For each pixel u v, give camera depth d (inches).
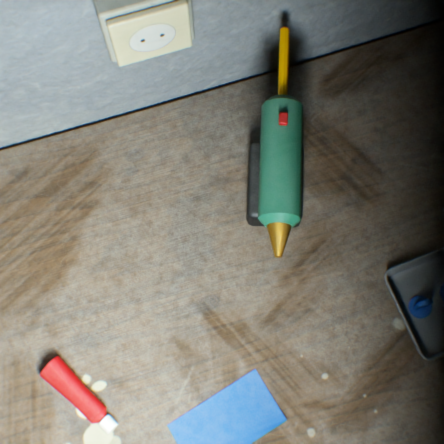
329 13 39.26
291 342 38.47
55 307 39.07
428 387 37.82
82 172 41.12
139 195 40.73
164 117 41.99
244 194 40.70
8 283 39.44
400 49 43.03
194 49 38.35
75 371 38.16
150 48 33.03
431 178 40.87
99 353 38.39
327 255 39.73
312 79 42.57
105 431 36.74
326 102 42.17
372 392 37.77
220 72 41.45
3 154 41.44
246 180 40.93
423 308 38.60
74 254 39.84
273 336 38.56
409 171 41.00
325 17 39.51
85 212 40.48
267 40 39.81
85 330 38.72
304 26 39.68
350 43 43.11
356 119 41.87
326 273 39.46
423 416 37.44
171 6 30.85
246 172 41.06
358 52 43.01
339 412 37.51
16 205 40.62
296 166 34.16
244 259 39.70
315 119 41.89
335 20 40.13
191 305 39.03
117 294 39.23
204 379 37.99
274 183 33.70
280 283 39.32
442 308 38.75
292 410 37.55
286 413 37.51
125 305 39.06
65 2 31.77
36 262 39.74
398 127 41.71
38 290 39.32
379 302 39.01
